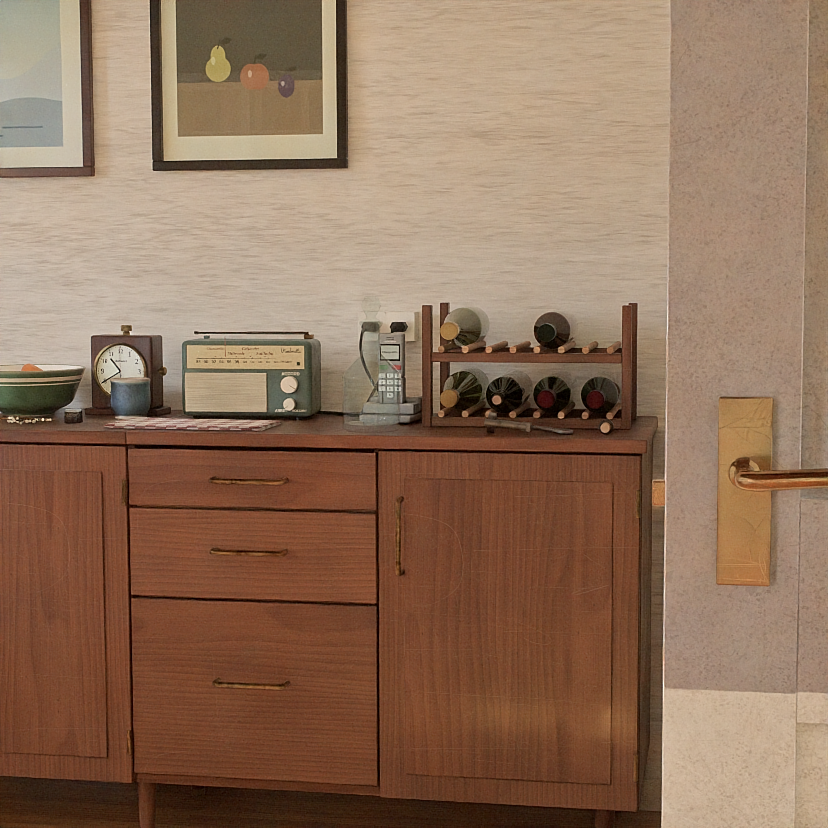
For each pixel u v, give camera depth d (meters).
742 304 1.296
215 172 3.658
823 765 1.331
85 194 3.717
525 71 3.514
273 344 3.459
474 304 3.579
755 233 1.290
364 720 3.208
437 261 3.585
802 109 1.275
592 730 3.124
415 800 3.676
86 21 3.657
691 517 1.319
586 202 3.515
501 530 3.121
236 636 3.240
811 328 1.302
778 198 1.284
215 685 3.218
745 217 1.290
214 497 3.222
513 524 3.116
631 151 3.489
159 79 3.640
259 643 3.232
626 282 3.515
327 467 3.175
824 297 1.298
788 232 1.285
